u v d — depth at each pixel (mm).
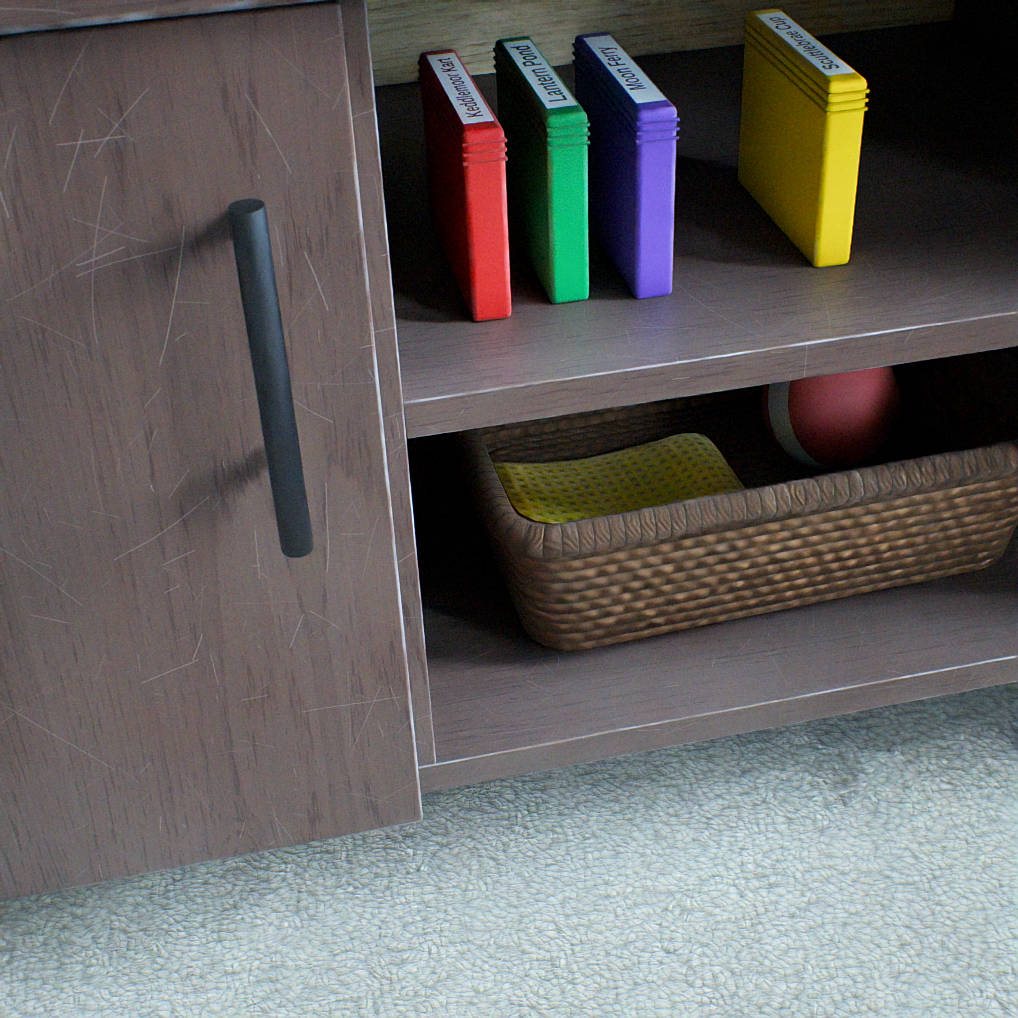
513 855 832
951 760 878
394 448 608
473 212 632
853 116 652
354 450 581
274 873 828
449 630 793
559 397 626
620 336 649
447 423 621
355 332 552
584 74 698
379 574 617
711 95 879
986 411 814
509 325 661
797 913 792
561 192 642
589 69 688
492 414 624
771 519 728
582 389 627
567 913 798
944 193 755
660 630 763
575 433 926
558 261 661
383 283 566
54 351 531
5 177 493
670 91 886
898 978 757
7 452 549
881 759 881
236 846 686
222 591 605
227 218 517
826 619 788
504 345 646
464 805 864
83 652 607
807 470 890
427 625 797
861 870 814
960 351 659
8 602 585
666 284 672
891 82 885
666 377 632
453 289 691
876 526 752
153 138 496
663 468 883
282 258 530
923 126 828
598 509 855
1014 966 760
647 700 743
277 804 677
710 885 810
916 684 755
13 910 814
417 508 884
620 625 752
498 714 739
